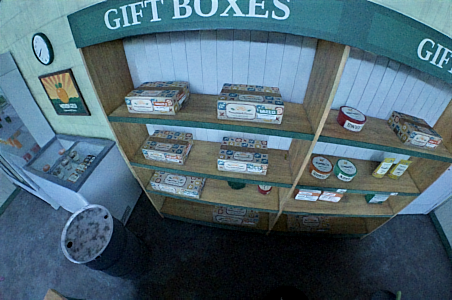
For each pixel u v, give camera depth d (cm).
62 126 154.0
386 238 150.9
